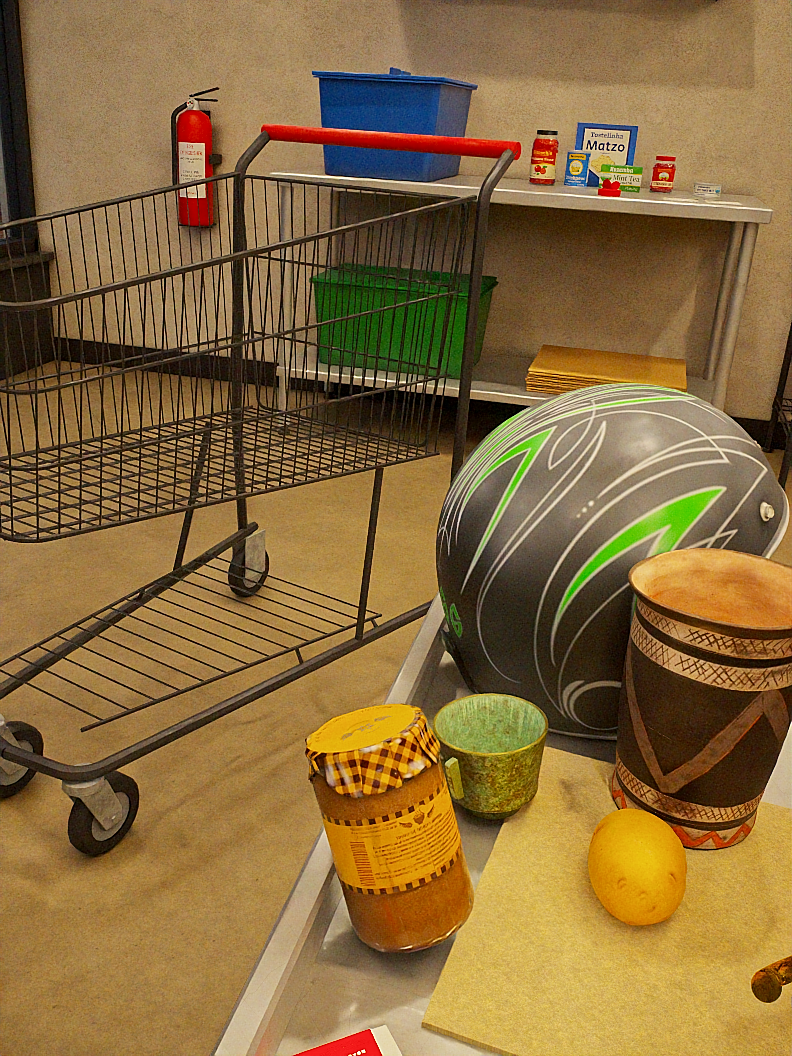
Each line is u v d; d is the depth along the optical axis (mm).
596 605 710
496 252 3596
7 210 4026
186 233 3869
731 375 3547
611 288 3541
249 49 3553
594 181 3278
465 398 1780
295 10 3465
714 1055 523
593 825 689
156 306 4016
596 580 705
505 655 762
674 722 634
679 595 704
